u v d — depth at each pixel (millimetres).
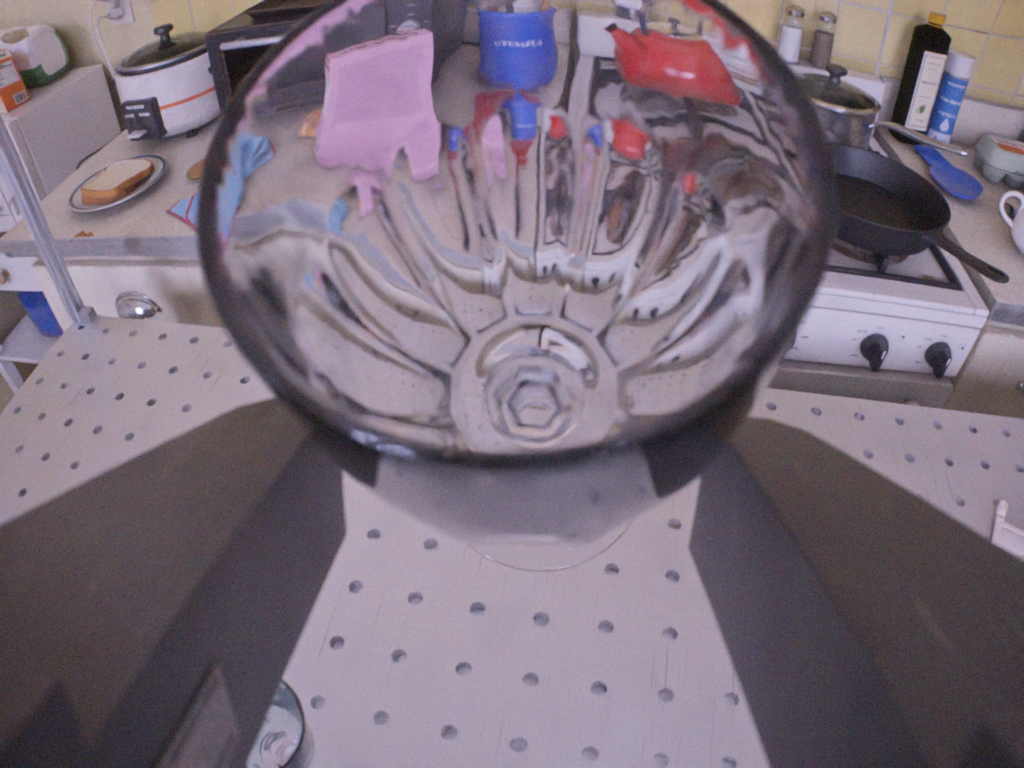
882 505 73
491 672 461
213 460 78
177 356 715
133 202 916
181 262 906
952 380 873
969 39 981
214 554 58
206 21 1169
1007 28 951
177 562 56
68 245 860
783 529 69
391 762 409
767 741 64
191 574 55
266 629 70
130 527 61
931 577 57
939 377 767
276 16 922
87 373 696
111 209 906
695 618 489
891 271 792
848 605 54
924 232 718
